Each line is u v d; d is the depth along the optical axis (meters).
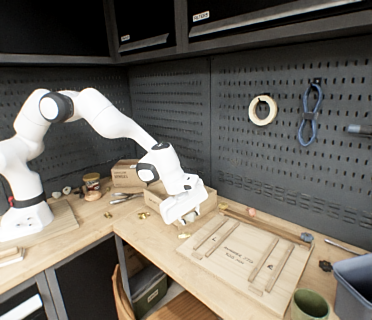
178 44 0.933
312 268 0.761
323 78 0.777
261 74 0.921
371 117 0.715
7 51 0.923
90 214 1.143
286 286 0.681
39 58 1.007
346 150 0.785
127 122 0.858
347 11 0.548
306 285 0.702
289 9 0.610
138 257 1.452
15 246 0.868
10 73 1.093
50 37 1.023
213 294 0.689
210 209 1.107
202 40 0.858
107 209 1.179
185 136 1.318
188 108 1.245
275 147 1.040
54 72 1.229
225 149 1.143
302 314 0.525
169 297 1.781
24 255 0.890
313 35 0.661
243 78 0.979
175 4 0.892
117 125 0.822
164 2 0.929
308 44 0.782
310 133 0.850
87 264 1.012
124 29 1.152
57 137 1.300
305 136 0.865
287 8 0.616
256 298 0.649
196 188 0.879
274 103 0.881
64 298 0.961
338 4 0.534
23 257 0.880
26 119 0.851
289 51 0.829
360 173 0.774
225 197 1.224
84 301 1.036
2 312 0.798
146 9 1.010
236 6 0.730
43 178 1.286
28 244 0.931
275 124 0.934
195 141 1.272
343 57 0.725
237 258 0.794
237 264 0.769
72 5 1.064
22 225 0.986
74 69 1.300
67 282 0.958
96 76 1.400
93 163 1.491
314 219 0.923
